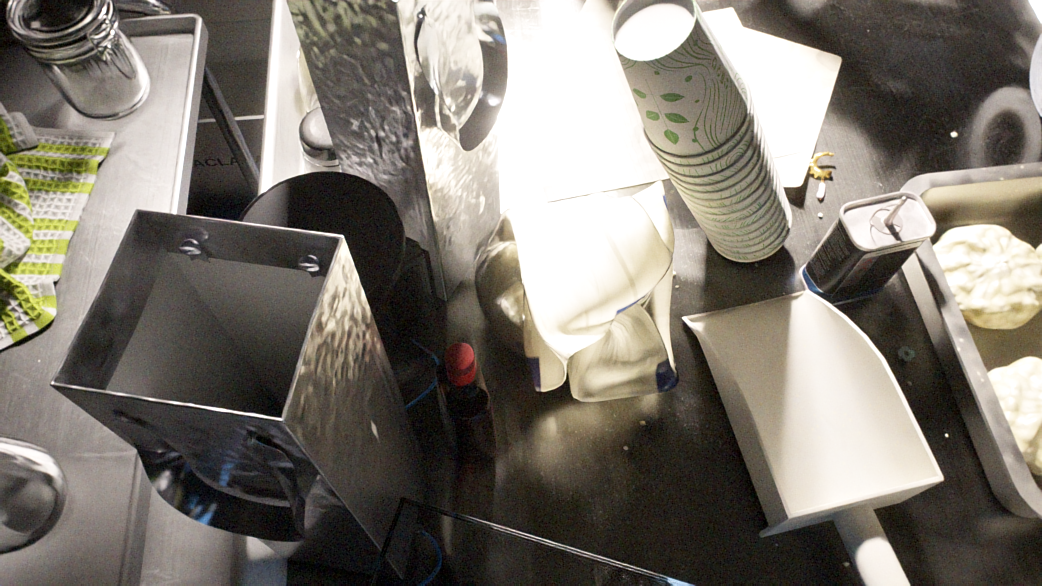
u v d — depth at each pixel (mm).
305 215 530
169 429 344
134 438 360
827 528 639
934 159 812
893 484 638
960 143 821
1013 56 878
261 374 523
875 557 574
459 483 656
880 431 649
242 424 319
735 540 635
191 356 428
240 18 1598
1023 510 624
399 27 435
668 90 485
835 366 689
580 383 604
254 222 527
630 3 485
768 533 622
